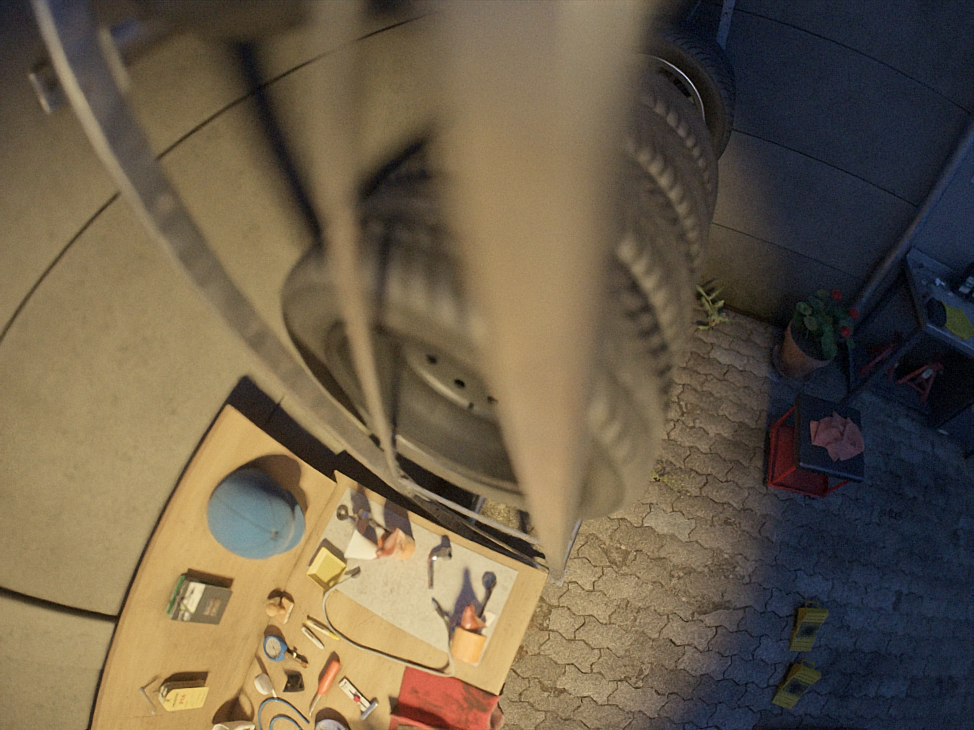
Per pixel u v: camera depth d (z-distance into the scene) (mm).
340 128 107
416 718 584
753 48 1179
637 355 403
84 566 269
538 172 84
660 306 494
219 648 504
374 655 668
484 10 55
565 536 489
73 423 269
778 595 1482
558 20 54
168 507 416
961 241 1314
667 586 1523
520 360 155
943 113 973
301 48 446
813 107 1269
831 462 1418
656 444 463
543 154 79
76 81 84
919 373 1826
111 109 126
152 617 351
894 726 1032
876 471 1798
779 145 1482
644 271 462
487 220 101
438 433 721
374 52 599
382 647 681
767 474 1803
